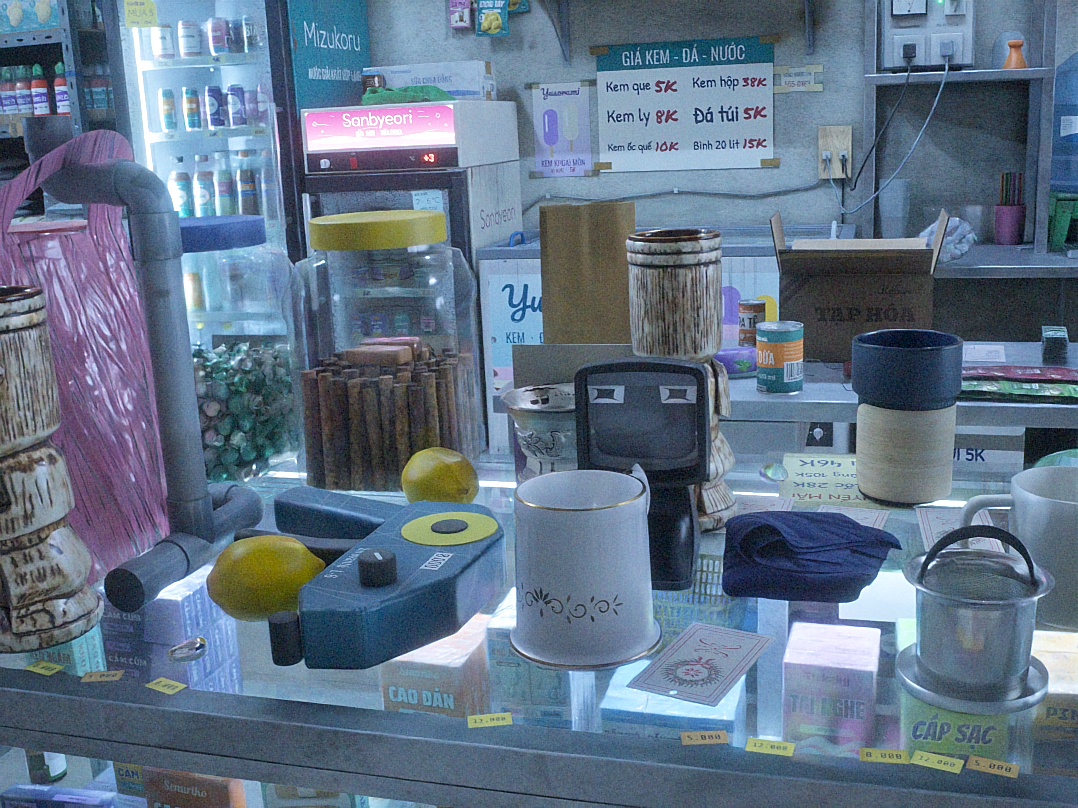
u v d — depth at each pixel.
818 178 3.606
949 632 0.567
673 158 3.726
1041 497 0.631
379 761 0.592
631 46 3.676
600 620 0.626
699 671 0.619
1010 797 0.506
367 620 0.629
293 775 0.610
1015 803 0.505
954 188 3.519
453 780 0.583
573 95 3.767
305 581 0.699
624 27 3.672
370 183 3.386
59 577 0.681
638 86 3.701
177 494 0.782
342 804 0.904
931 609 0.573
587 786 0.562
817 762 0.543
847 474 0.943
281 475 1.122
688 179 3.734
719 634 0.663
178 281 0.756
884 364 0.835
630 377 0.703
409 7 3.846
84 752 0.666
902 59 3.207
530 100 3.812
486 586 0.711
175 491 0.782
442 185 3.327
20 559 0.671
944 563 0.611
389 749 0.589
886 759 0.527
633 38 3.673
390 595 0.641
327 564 0.744
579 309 2.019
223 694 0.637
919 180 3.541
